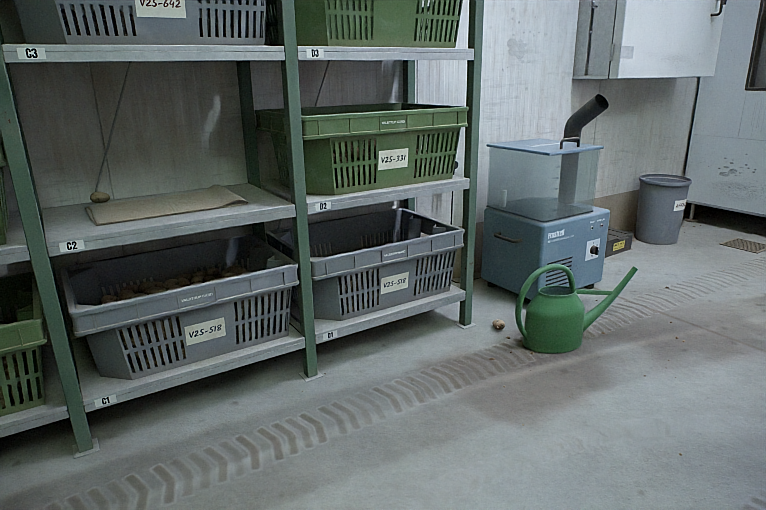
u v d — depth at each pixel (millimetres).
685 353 1819
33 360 1346
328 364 1789
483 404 1561
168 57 1240
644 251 2847
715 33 2719
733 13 2929
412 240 1782
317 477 1287
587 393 1605
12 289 1517
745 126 2988
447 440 1410
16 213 1469
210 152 1759
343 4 1463
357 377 1710
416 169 1751
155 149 1665
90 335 1385
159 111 1642
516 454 1354
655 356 1804
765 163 2939
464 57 1698
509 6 2268
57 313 1256
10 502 1217
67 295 1374
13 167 1134
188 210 1447
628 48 2372
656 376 1686
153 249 1742
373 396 1608
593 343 1898
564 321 1796
